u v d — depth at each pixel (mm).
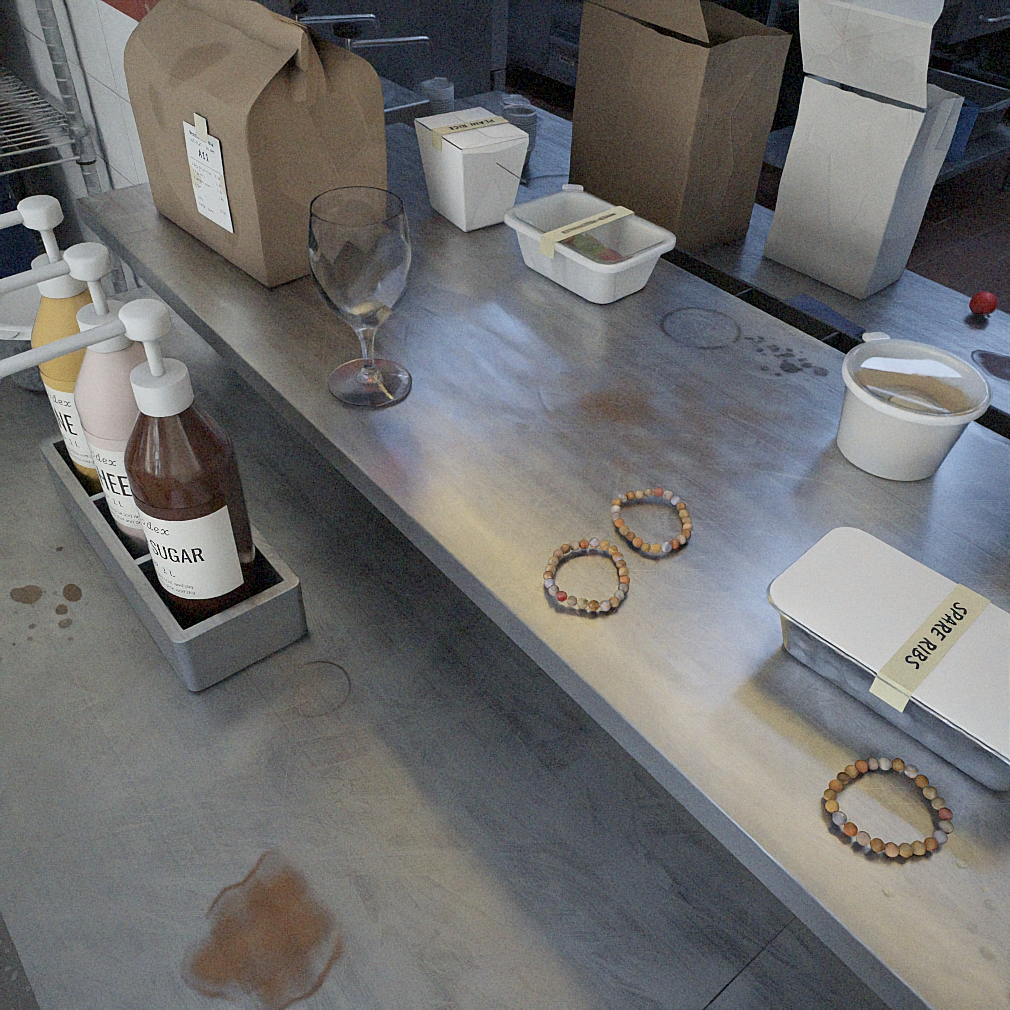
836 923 499
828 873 517
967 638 578
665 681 613
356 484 792
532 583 677
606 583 680
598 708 613
